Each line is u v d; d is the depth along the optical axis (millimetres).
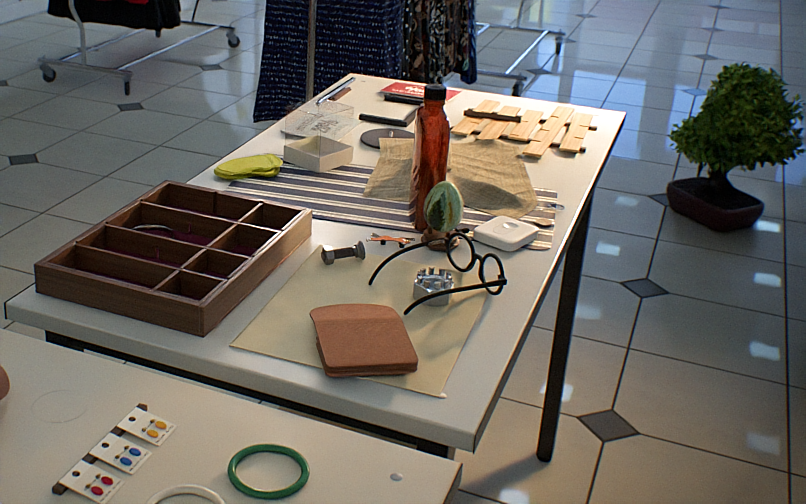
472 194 1576
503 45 5966
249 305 1245
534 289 1298
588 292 3072
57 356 1127
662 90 5141
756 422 2457
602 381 2614
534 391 2565
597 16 6769
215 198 1485
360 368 1086
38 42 5829
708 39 6206
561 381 2206
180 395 1061
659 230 3516
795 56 5849
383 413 1048
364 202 1553
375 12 2869
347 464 958
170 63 5453
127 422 1001
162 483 928
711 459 2318
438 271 1337
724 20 6725
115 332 1179
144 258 1348
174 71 5305
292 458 965
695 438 2392
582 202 1574
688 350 2766
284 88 3084
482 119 1917
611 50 5901
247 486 914
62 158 4067
